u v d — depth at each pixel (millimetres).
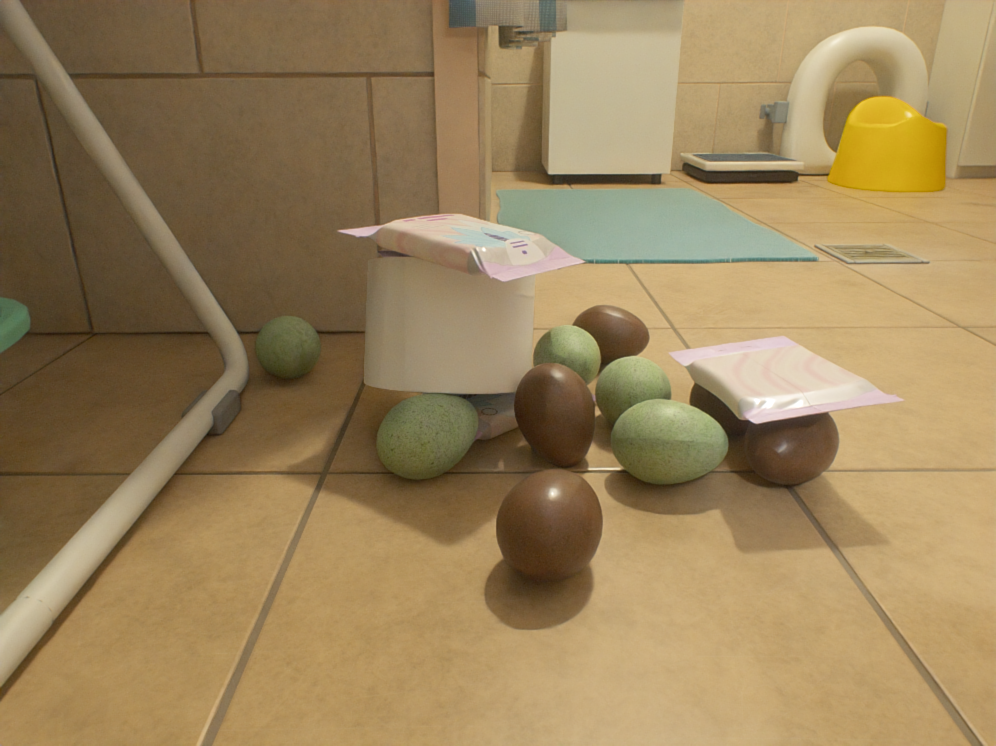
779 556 434
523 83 2196
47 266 793
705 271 1083
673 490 505
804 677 346
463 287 515
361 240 782
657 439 480
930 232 1350
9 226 777
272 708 331
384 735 317
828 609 390
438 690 340
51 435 588
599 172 1968
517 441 575
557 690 339
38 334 826
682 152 2270
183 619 386
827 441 482
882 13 2125
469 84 713
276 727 321
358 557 435
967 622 381
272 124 738
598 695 337
